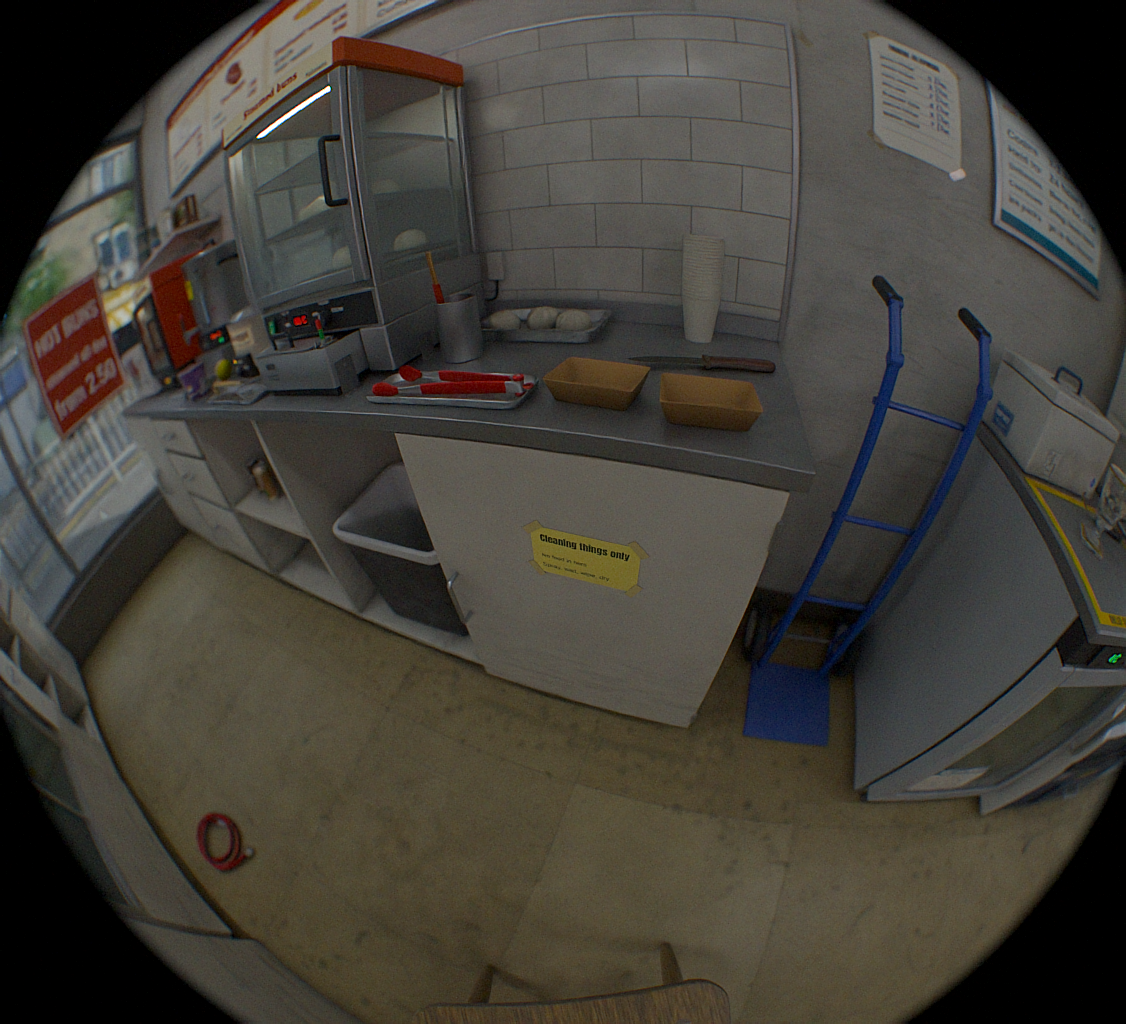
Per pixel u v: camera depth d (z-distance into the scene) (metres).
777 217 0.594
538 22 0.401
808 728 0.964
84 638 1.022
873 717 0.829
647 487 0.506
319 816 0.812
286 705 1.071
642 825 0.835
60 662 0.708
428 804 0.882
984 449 0.555
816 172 0.500
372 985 0.446
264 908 0.540
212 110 0.511
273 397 0.715
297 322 0.660
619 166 0.625
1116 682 0.188
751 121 0.473
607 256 0.770
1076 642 0.233
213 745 0.908
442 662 1.223
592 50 0.440
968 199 0.360
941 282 0.517
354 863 0.724
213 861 0.596
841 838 0.703
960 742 0.448
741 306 0.747
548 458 0.528
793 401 0.543
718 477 0.465
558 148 0.625
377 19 0.369
